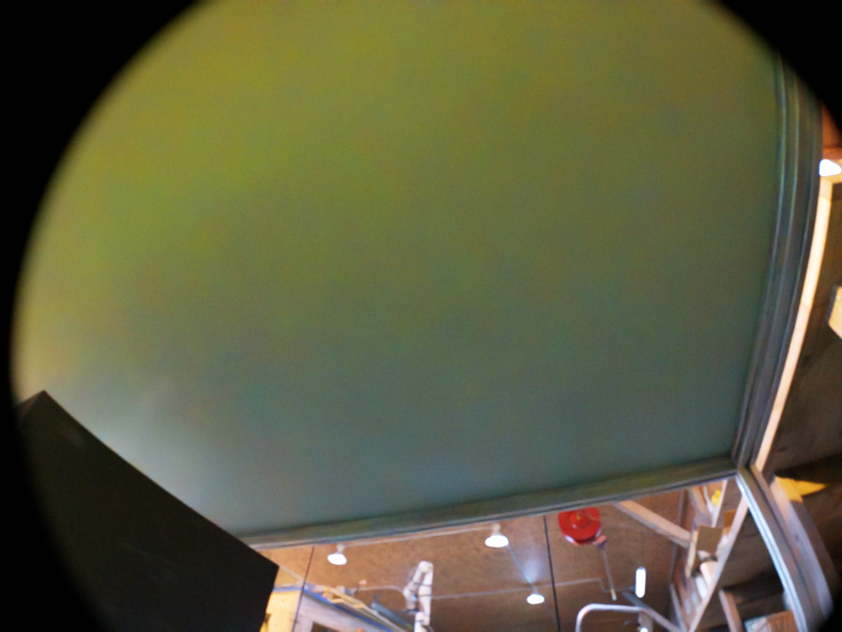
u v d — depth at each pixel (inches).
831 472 36.79
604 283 23.52
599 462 36.02
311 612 72.21
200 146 18.38
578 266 22.81
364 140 18.45
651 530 189.88
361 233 21.70
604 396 30.11
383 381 29.45
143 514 14.98
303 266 23.11
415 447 34.93
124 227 21.18
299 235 21.79
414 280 23.64
